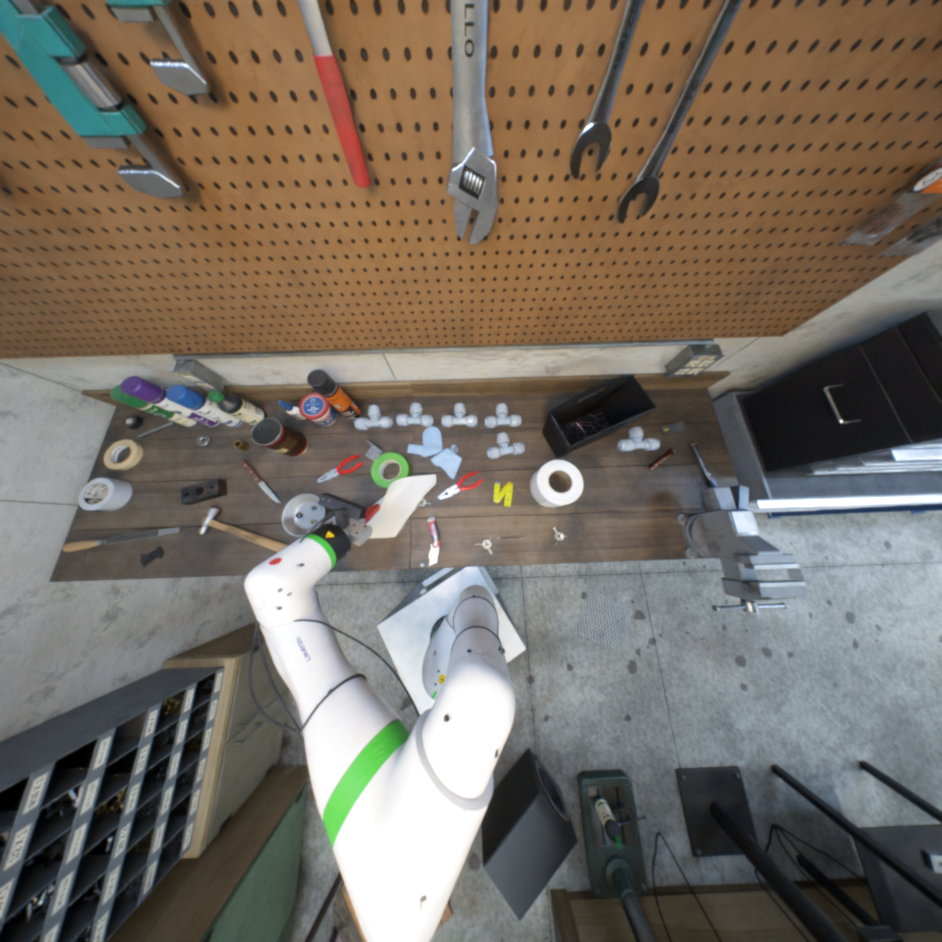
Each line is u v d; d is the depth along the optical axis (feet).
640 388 2.545
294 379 2.839
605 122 0.964
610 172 1.204
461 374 2.854
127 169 1.035
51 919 2.079
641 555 2.684
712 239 1.506
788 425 2.734
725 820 4.145
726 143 1.124
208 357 2.360
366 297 1.799
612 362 2.736
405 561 2.670
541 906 4.092
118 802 2.559
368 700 1.260
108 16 0.806
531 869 3.597
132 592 3.304
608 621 5.183
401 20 0.829
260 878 3.296
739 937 3.598
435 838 0.828
